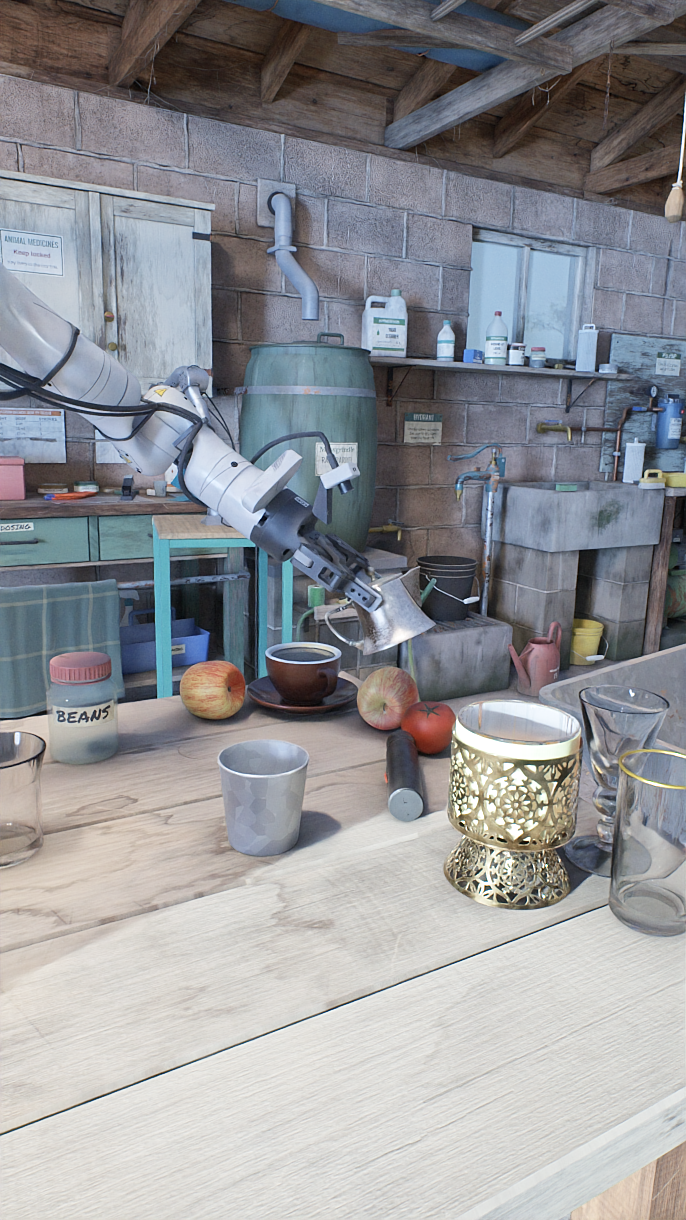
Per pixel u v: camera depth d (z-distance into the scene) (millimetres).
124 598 3316
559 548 3739
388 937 604
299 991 544
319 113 3421
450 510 4050
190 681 1008
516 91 2893
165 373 2950
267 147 3234
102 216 2733
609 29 2504
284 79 3320
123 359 2867
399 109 3545
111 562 2717
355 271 3532
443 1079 474
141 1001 531
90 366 816
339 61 3307
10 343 788
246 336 3348
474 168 3725
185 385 2443
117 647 2684
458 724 659
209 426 935
